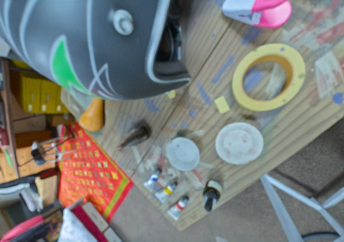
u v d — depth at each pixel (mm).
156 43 101
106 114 392
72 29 79
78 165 2112
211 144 268
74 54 94
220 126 251
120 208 1842
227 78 226
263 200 935
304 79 181
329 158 710
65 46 87
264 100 210
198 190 309
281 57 172
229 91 230
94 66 106
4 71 826
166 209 374
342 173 696
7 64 816
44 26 75
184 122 283
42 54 94
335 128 669
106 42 90
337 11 147
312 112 185
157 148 334
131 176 412
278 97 182
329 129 682
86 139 1801
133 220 1768
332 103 172
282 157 217
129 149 383
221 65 225
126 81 133
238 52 209
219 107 244
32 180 2283
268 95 205
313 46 167
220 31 213
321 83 173
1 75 838
